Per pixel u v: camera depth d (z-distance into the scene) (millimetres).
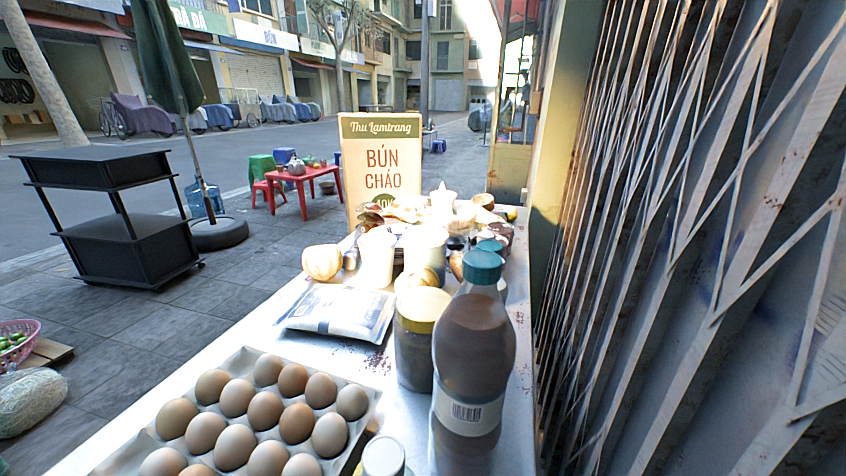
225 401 397
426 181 4634
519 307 660
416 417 430
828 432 202
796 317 248
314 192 3733
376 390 438
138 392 1301
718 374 323
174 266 2045
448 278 761
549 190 1337
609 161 730
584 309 784
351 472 365
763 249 262
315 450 364
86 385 1326
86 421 1180
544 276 1501
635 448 471
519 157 2099
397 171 1821
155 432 382
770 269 266
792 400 215
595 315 668
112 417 1199
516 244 945
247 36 11296
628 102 676
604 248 710
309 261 690
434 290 480
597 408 648
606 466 550
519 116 6700
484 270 243
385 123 1699
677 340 402
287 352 533
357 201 1846
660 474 399
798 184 239
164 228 1920
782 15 277
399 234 882
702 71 386
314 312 573
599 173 841
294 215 3229
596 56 1077
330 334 553
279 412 398
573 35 1105
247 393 411
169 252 2003
